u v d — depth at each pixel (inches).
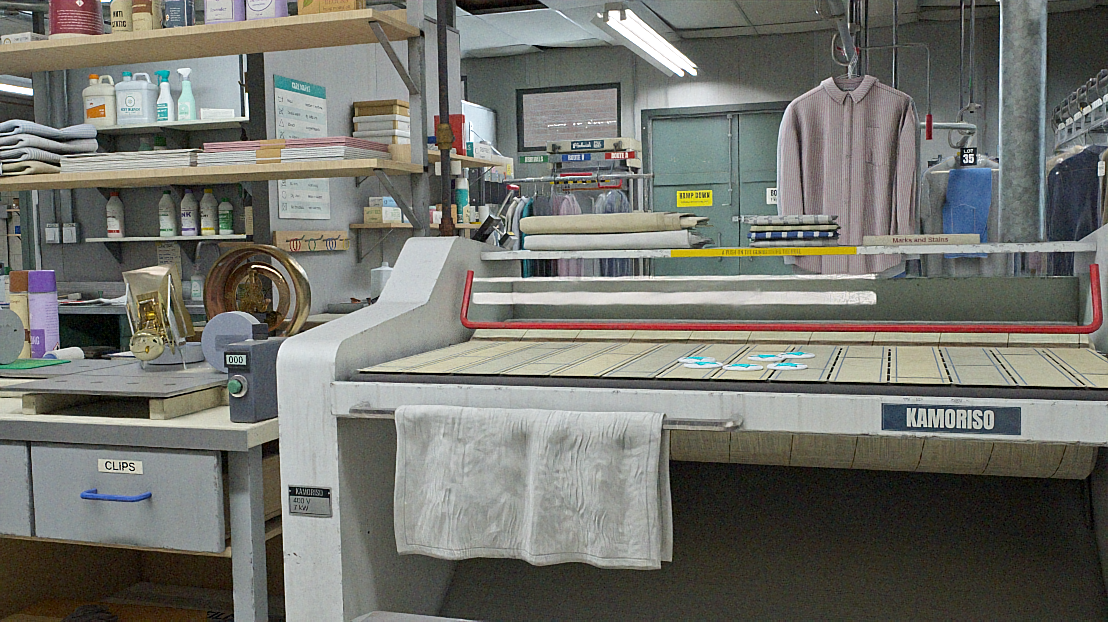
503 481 55.52
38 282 101.62
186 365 80.76
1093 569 68.12
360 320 68.53
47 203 232.87
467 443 55.98
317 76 168.31
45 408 73.10
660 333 74.78
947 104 318.45
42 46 93.15
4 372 80.89
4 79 325.44
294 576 63.47
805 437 69.69
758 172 339.81
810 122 161.04
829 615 69.36
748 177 340.91
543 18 300.22
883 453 68.82
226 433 66.01
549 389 56.86
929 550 71.68
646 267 272.19
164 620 83.80
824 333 71.47
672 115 346.57
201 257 221.37
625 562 53.59
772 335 72.24
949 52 317.28
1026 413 49.53
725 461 73.99
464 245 80.22
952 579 69.61
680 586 73.44
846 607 69.57
